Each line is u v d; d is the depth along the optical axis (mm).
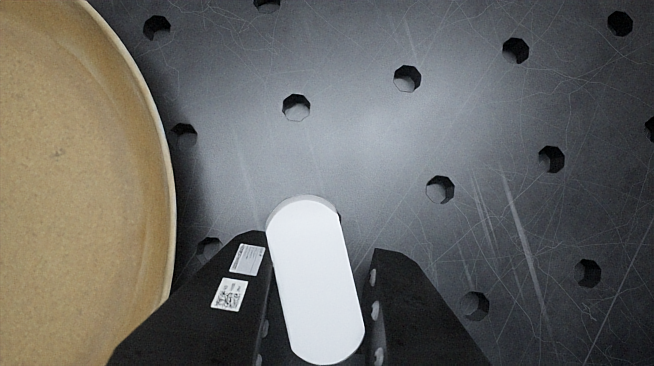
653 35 199
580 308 186
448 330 129
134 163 184
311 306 142
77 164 184
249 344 114
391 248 188
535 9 200
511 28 199
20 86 187
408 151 193
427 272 187
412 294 141
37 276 179
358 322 142
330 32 198
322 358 141
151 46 196
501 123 194
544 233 190
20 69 188
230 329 117
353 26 198
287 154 192
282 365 183
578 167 193
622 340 185
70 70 188
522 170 192
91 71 187
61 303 178
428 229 189
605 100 196
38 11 185
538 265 188
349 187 191
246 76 195
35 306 177
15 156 183
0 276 178
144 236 181
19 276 178
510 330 185
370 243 188
